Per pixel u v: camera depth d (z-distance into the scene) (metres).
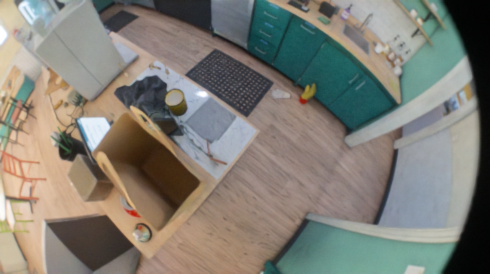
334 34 0.912
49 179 1.389
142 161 0.595
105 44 0.541
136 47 0.810
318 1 1.113
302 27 1.090
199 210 1.390
